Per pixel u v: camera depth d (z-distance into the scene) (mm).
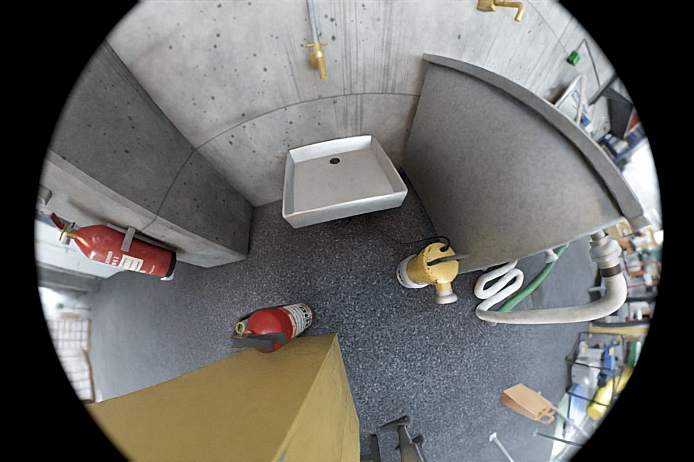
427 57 244
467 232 421
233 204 740
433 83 309
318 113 501
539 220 162
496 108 172
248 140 511
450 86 257
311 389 211
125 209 145
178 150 322
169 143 269
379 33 214
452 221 493
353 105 493
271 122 475
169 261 375
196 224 446
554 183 111
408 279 622
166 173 283
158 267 317
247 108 377
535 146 126
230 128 419
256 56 216
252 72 261
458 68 186
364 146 703
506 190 236
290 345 514
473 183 344
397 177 518
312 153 679
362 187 604
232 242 690
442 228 568
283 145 606
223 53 158
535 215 170
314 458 84
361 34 218
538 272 623
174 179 324
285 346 502
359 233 851
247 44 168
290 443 79
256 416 111
